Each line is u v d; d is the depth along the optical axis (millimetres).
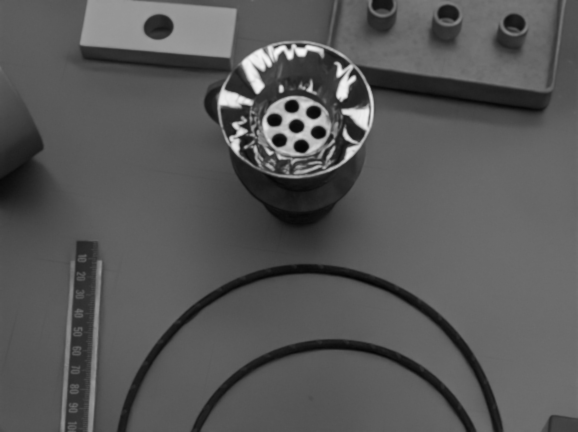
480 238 621
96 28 644
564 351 603
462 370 601
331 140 562
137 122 641
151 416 595
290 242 621
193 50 640
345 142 555
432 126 640
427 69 647
